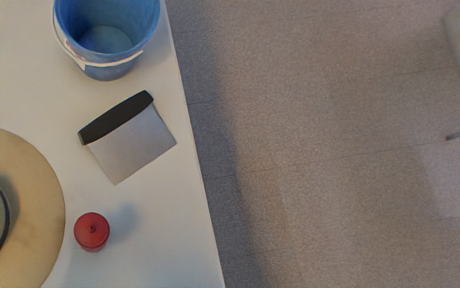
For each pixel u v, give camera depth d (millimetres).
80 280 771
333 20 1762
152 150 823
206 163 1606
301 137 1655
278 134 1650
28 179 787
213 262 796
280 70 1701
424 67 1755
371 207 1625
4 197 760
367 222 1613
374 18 1779
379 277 1577
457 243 1625
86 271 775
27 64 839
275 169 1623
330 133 1668
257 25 1731
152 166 821
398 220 1624
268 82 1688
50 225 778
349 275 1570
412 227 1623
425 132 1701
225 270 1538
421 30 1786
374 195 1635
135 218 800
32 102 826
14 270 754
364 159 1659
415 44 1771
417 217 1632
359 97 1706
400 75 1739
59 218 784
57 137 817
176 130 838
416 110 1715
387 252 1597
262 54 1708
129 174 813
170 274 786
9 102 822
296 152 1642
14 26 852
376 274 1578
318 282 1556
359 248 1592
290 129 1658
